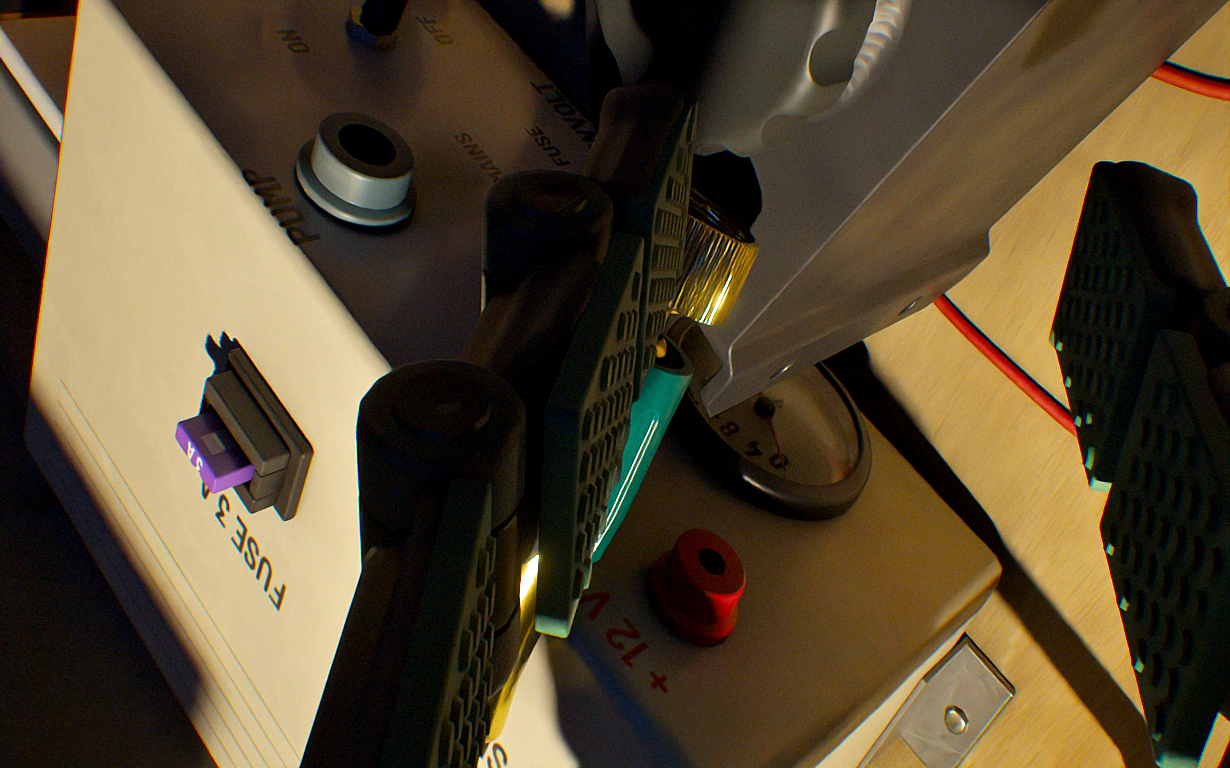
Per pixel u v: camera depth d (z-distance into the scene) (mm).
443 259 335
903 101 223
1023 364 346
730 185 255
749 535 313
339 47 384
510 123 397
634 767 263
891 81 224
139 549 396
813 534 324
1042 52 223
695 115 176
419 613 95
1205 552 115
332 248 318
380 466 109
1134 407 149
